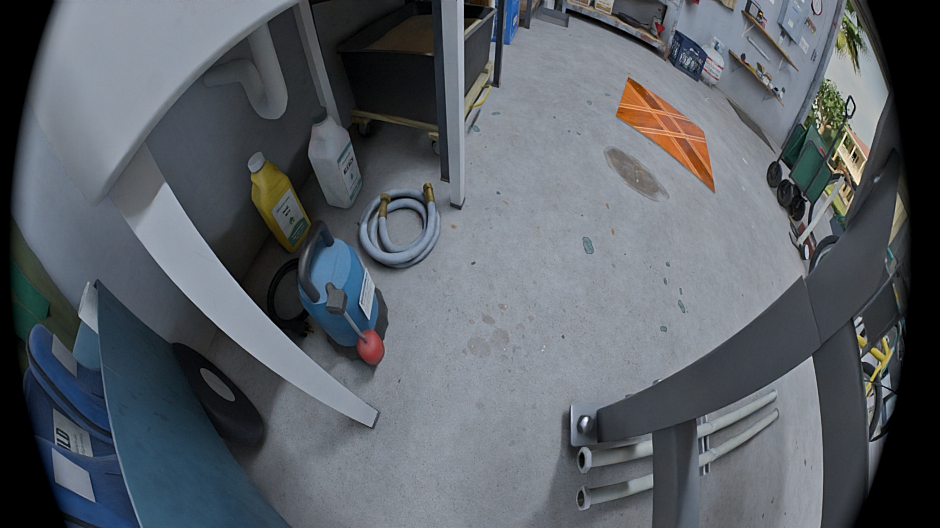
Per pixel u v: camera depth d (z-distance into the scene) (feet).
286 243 2.016
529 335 1.800
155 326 1.019
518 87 3.544
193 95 1.072
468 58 2.353
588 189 2.517
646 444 1.155
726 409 1.305
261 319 0.544
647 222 2.319
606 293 1.943
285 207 1.881
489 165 2.654
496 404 1.575
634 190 2.544
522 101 3.334
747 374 0.440
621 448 1.167
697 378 0.683
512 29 4.570
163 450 0.310
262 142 1.896
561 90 3.582
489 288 1.984
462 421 1.524
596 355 1.702
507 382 1.644
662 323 1.782
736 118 4.592
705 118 3.936
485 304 1.921
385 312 1.809
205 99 1.190
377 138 2.918
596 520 1.140
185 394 0.670
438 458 1.408
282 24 1.639
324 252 1.380
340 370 1.659
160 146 0.904
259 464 1.243
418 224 2.281
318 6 1.932
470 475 1.357
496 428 1.499
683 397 0.738
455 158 1.965
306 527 1.091
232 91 1.416
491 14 2.520
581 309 1.884
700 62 5.210
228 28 0.247
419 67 1.977
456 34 1.281
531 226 2.271
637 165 2.770
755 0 2.703
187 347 1.067
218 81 1.057
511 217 2.319
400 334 1.806
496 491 1.303
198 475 0.394
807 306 0.234
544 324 1.837
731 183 2.830
